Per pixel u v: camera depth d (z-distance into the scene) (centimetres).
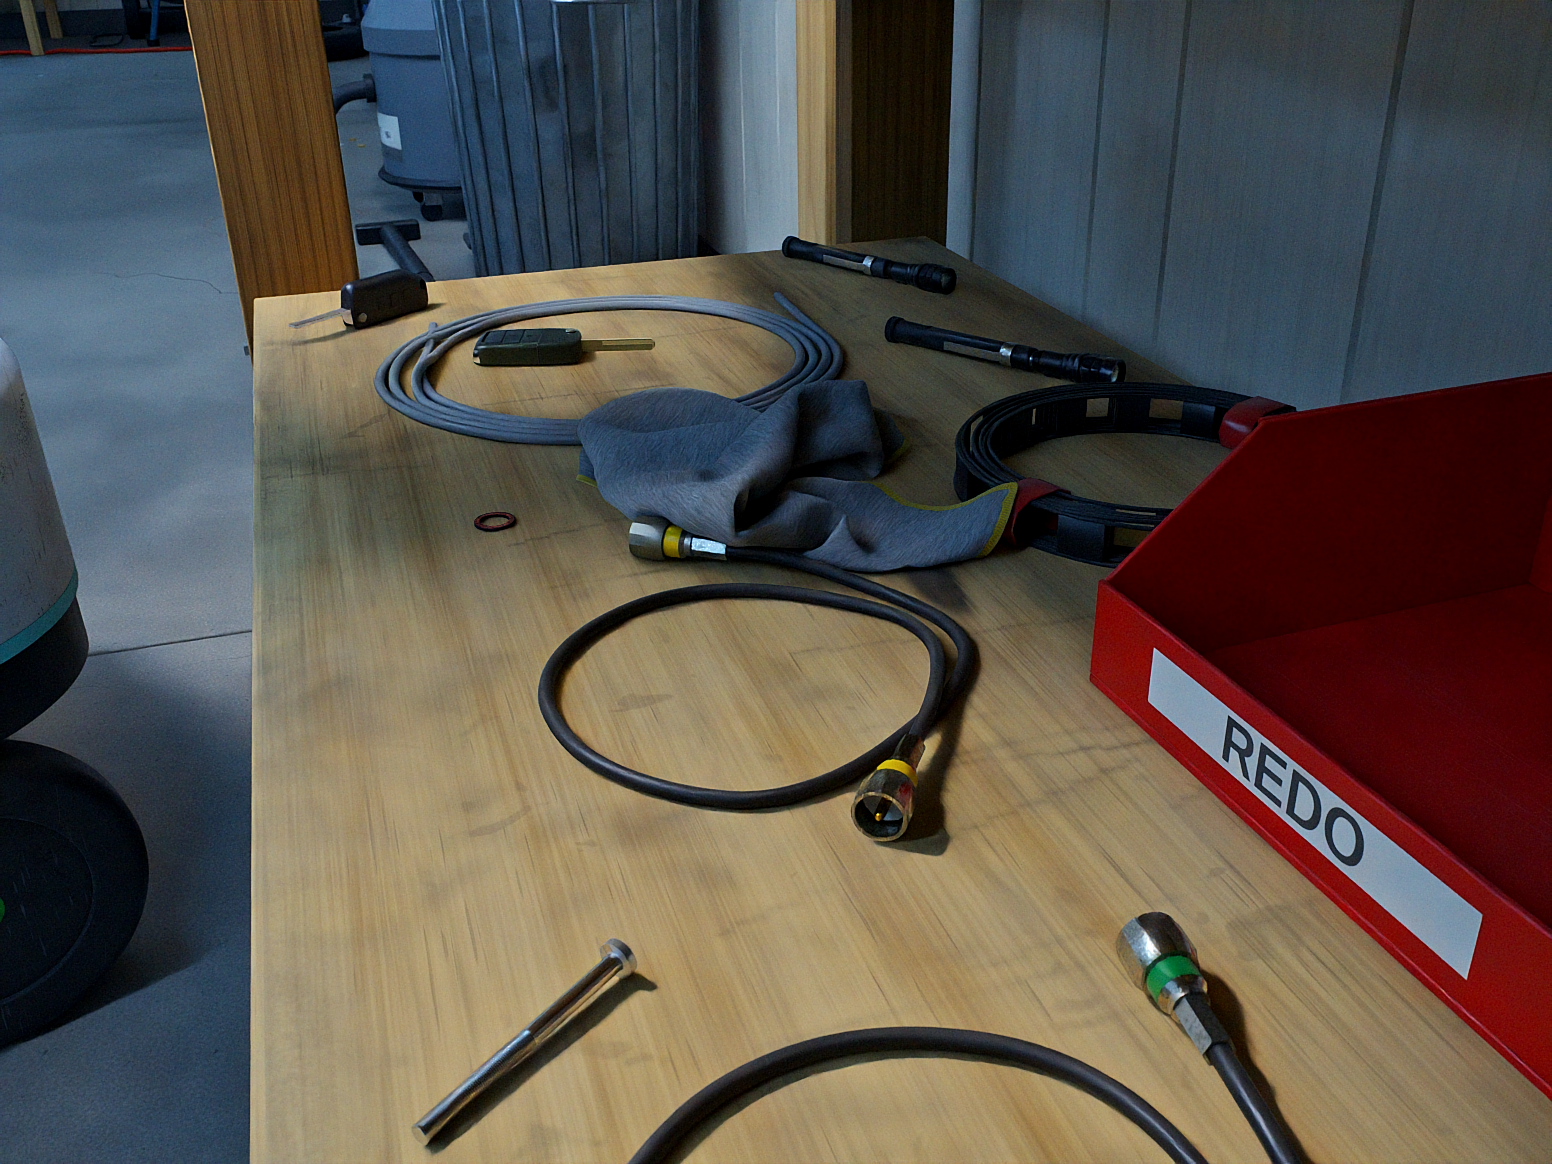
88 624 129.0
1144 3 97.0
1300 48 82.8
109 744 111.4
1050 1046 39.8
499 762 52.8
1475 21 70.4
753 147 185.8
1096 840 48.1
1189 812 49.4
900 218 123.2
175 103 410.2
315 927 44.7
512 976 42.6
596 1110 38.0
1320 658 57.9
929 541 67.1
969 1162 36.4
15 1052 82.5
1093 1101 38.1
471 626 62.2
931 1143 36.9
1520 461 60.1
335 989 42.3
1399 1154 36.4
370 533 70.9
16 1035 82.6
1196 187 94.5
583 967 42.9
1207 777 50.5
